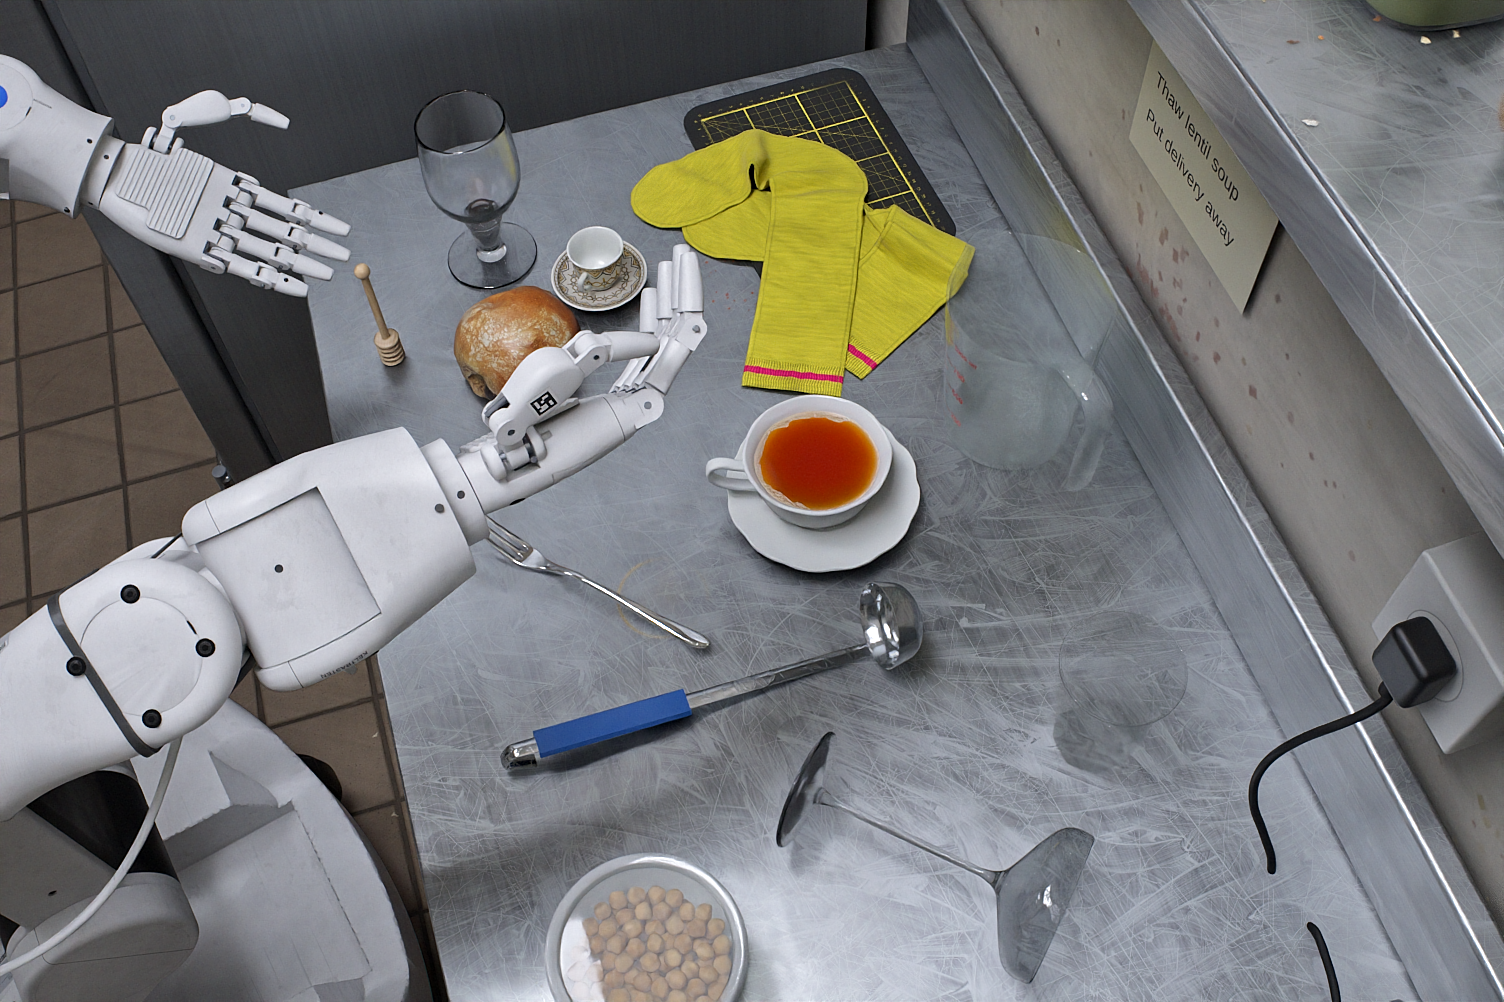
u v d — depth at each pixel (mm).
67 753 650
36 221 2511
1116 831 976
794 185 1264
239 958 1538
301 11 1263
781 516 1068
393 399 1172
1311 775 982
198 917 1562
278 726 2006
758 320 1203
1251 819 978
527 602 1075
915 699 1029
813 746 1012
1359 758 911
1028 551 1089
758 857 972
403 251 1254
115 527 2178
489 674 1045
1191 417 1028
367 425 1160
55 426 2277
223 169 1080
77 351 2355
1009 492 1116
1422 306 441
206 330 1578
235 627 660
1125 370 1102
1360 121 482
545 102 1438
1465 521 779
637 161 1303
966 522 1103
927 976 929
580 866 971
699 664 1046
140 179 1045
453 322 1212
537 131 1326
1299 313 888
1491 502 430
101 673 642
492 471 687
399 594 686
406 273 1241
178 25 1233
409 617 697
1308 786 989
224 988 1522
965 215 1263
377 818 1933
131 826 1248
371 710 2014
